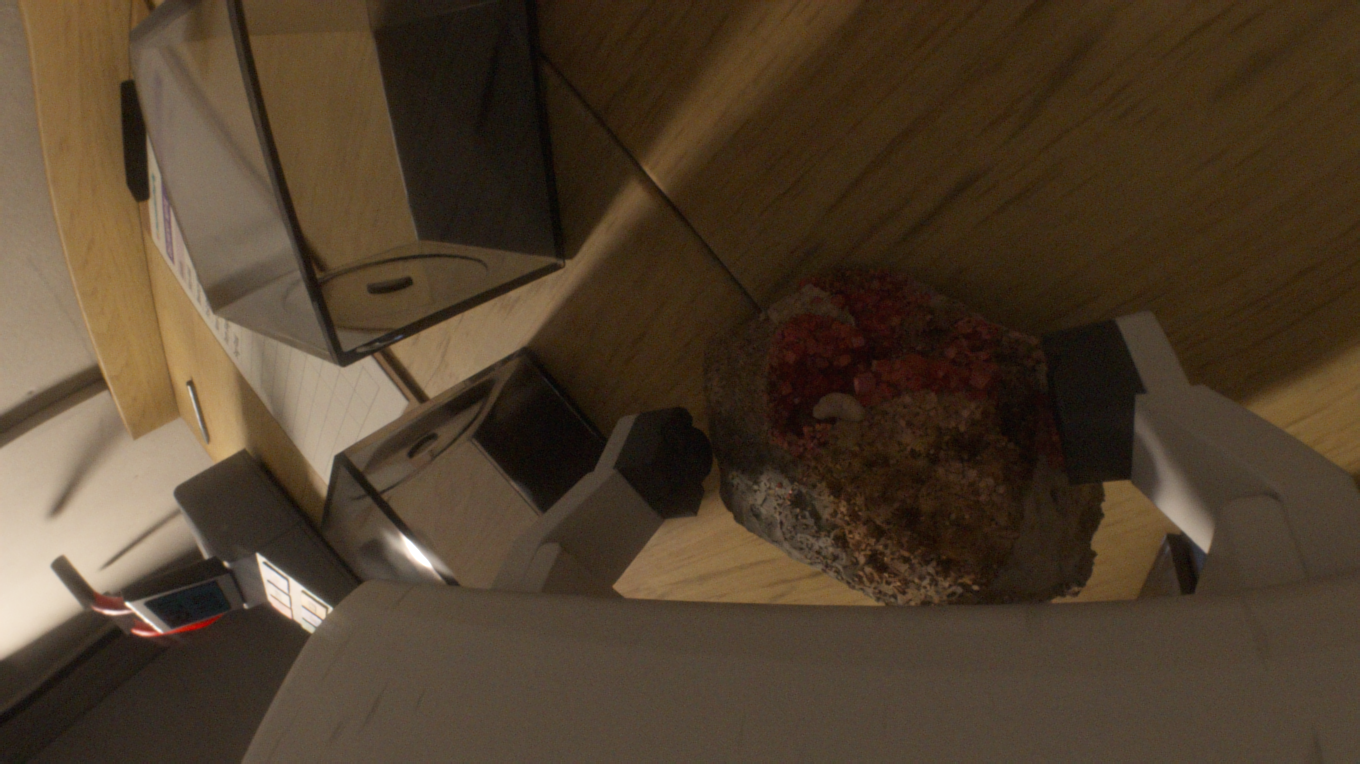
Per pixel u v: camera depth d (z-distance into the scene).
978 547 0.070
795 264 0.129
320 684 0.083
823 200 0.118
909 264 0.116
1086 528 0.085
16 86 0.217
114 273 0.392
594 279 0.163
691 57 0.117
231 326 0.344
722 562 0.198
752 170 0.123
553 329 0.182
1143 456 0.062
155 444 0.680
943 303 0.101
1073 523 0.082
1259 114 0.072
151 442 0.668
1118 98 0.083
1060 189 0.095
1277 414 0.090
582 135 0.140
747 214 0.129
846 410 0.081
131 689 1.434
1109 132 0.086
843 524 0.086
